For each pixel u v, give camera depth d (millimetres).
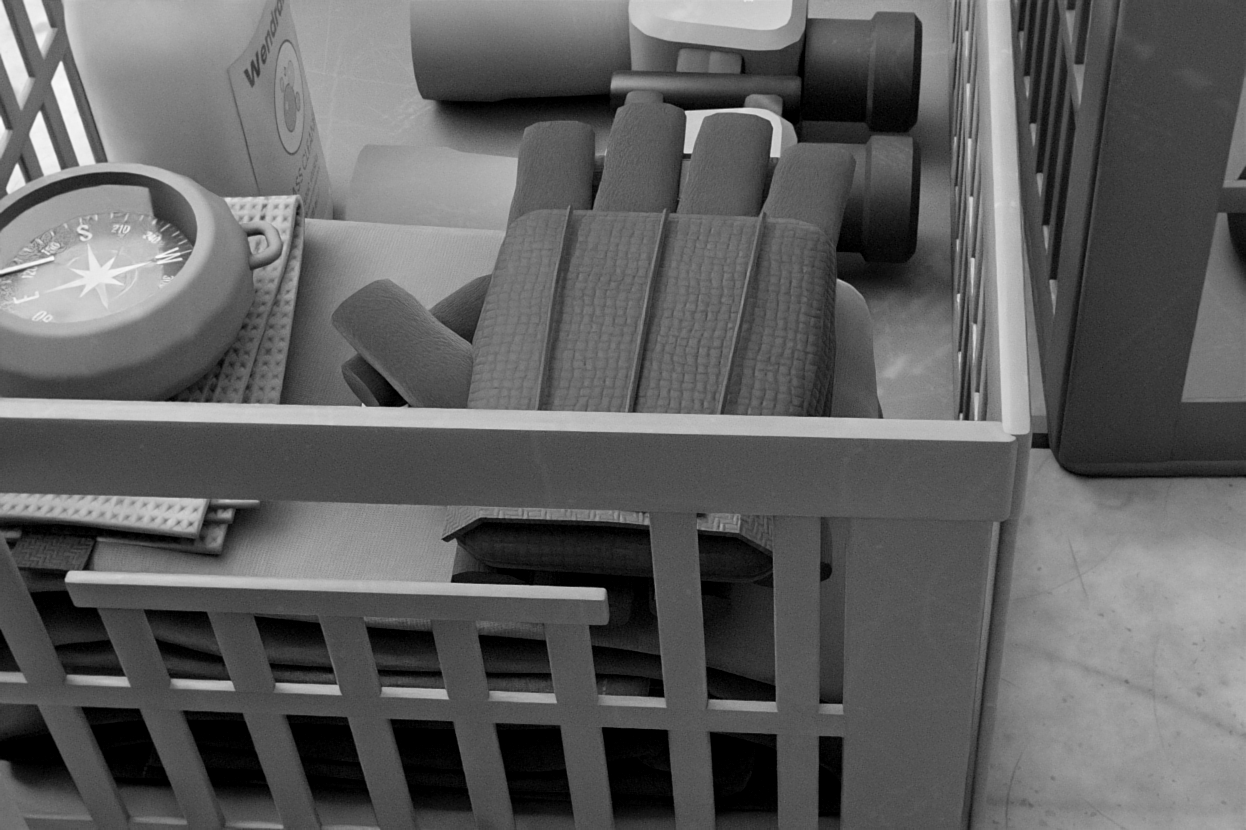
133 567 538
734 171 569
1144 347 622
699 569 461
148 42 626
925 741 500
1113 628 630
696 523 449
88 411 439
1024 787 595
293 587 477
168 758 537
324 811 594
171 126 648
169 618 549
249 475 447
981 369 553
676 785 525
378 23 837
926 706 489
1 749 603
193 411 437
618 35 754
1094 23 569
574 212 560
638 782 576
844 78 735
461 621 481
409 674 547
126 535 543
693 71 724
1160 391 636
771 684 532
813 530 445
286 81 685
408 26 835
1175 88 550
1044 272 691
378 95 807
